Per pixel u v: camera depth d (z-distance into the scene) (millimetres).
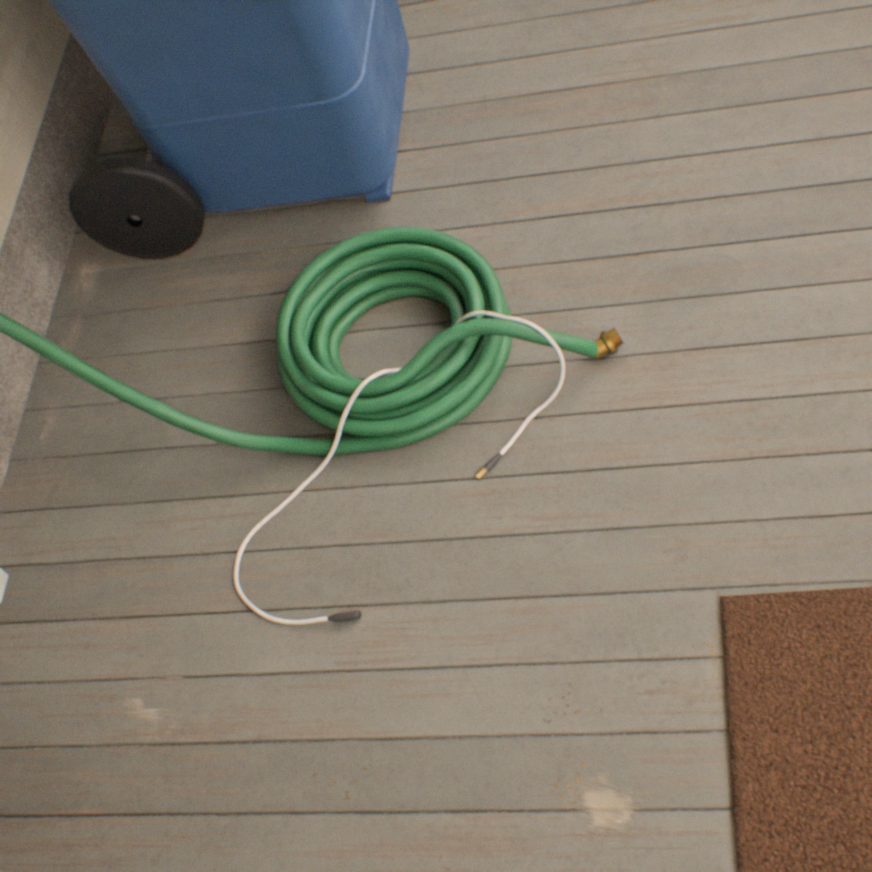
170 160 1992
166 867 1551
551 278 1887
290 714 1618
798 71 1984
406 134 2119
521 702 1553
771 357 1725
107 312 2072
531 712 1544
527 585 1633
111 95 2346
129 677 1703
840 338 1714
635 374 1762
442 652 1613
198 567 1768
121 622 1751
